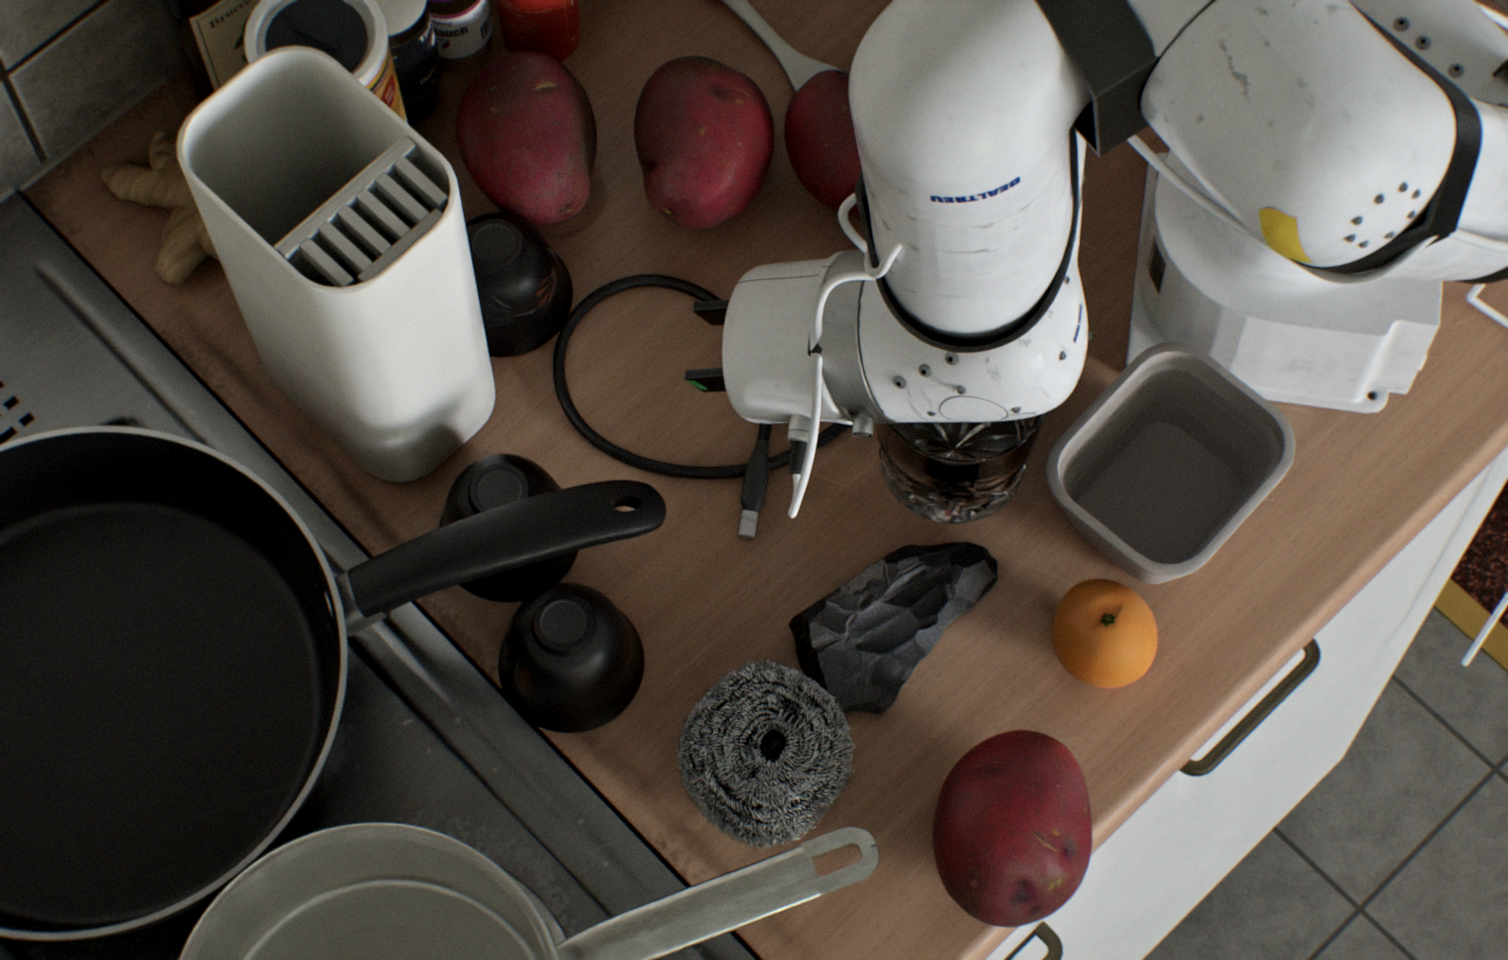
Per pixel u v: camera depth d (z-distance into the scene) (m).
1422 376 1.379
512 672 1.291
